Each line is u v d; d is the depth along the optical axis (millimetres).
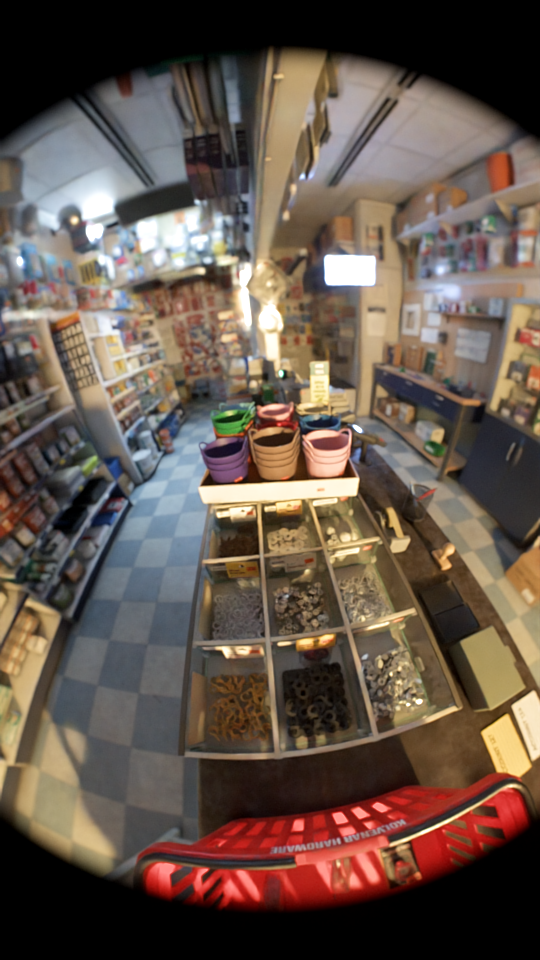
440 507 1798
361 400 3438
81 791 372
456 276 1513
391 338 2855
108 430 2116
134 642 1117
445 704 269
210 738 276
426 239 1444
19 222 613
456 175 829
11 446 940
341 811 149
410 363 2570
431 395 1981
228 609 495
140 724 734
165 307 4087
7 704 537
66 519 1544
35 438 1301
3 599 801
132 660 1023
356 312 2760
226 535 703
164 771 558
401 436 2941
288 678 350
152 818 357
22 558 929
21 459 1040
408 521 677
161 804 422
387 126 537
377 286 2407
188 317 4271
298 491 632
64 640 1048
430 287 1943
